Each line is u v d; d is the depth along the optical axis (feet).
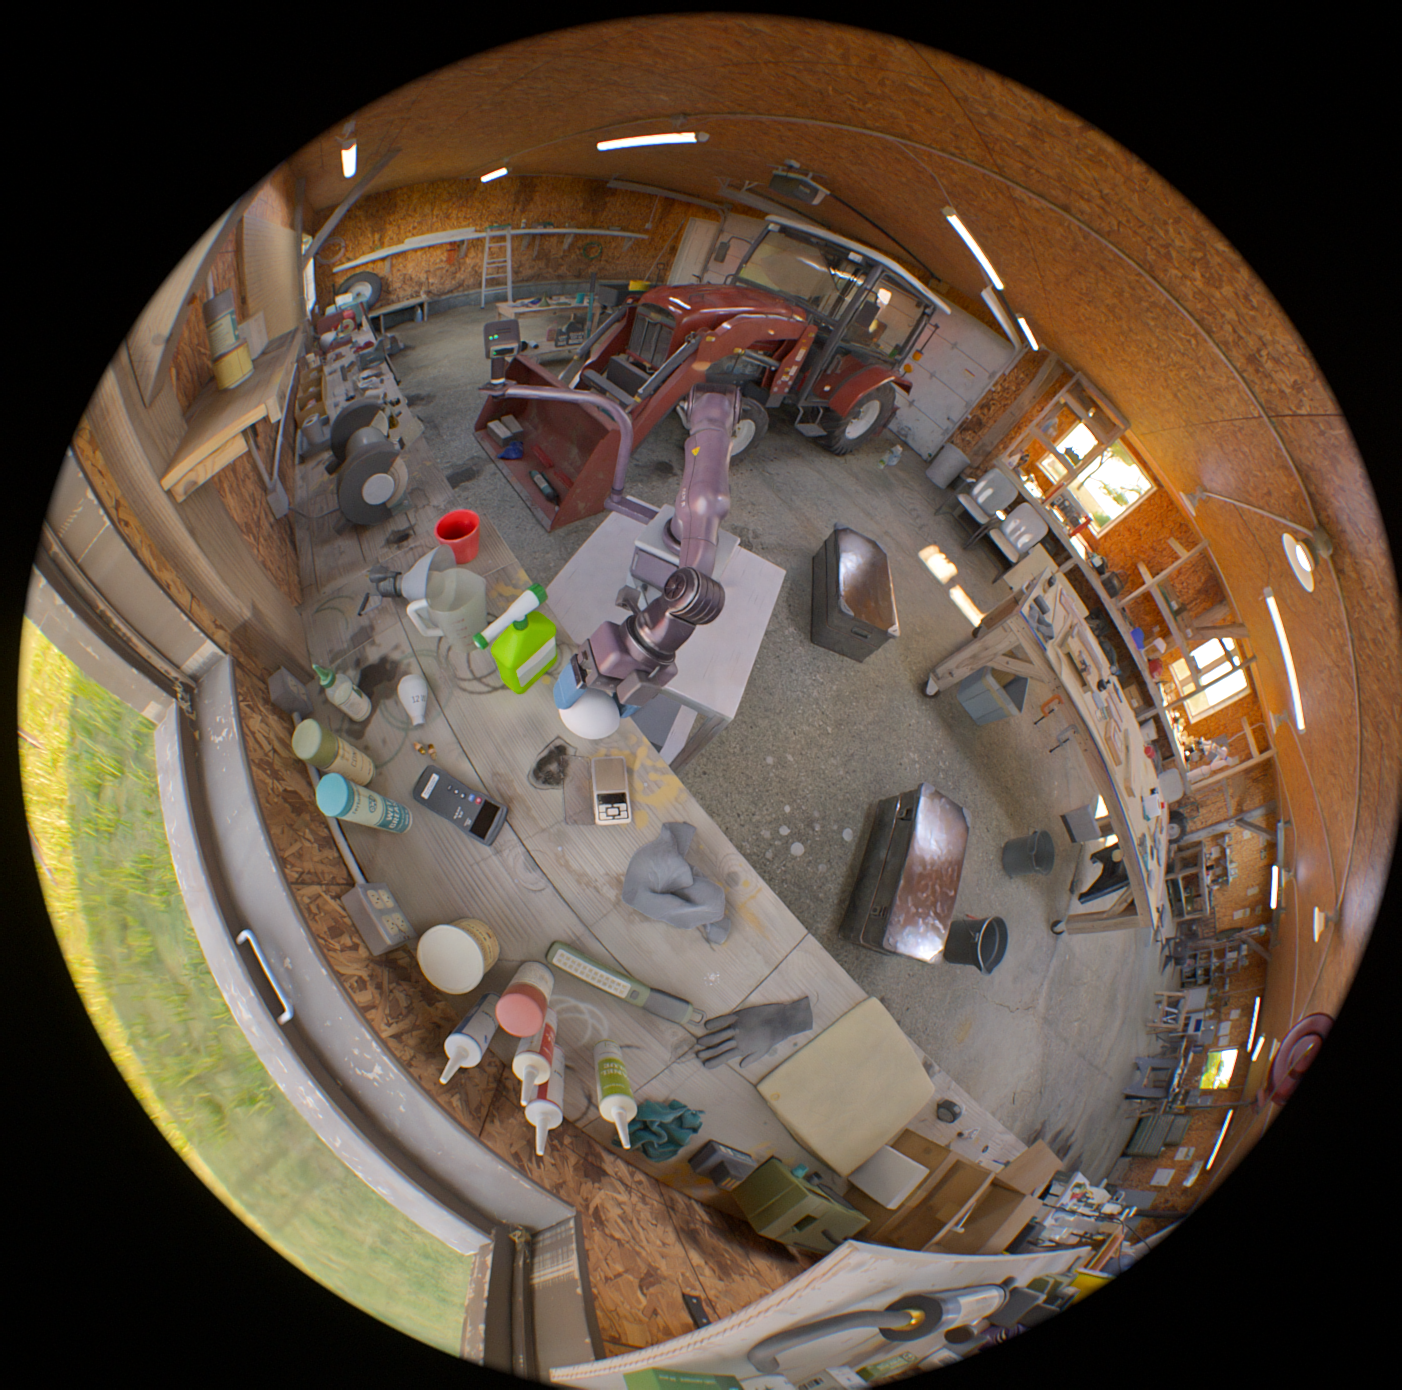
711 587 1.212
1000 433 11.588
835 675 7.426
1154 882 4.296
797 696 6.941
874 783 6.765
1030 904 6.985
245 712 1.068
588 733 1.480
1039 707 10.034
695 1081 1.734
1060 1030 5.825
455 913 1.751
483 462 6.913
